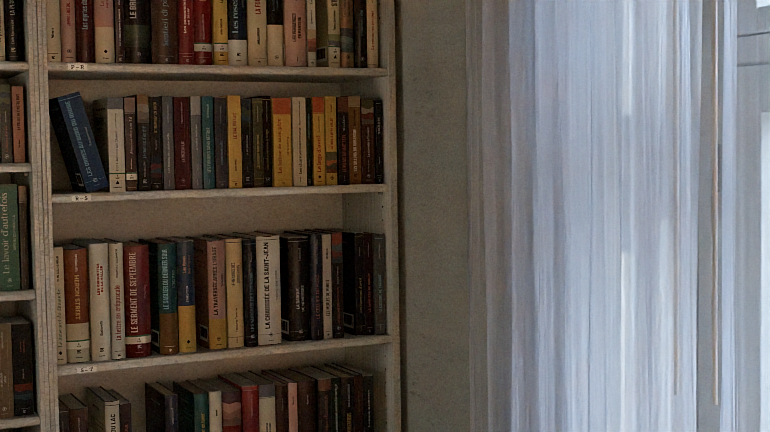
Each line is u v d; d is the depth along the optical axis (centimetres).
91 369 236.3
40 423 232.2
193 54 246.5
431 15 252.7
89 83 259.8
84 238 260.8
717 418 221.1
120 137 239.8
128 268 241.8
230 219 276.4
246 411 254.5
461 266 245.5
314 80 275.6
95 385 263.3
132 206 265.5
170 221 269.7
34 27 227.8
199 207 272.7
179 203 270.5
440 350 255.1
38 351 230.9
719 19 216.3
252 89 277.5
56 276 235.1
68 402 245.0
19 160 230.7
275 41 254.8
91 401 252.1
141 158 241.6
